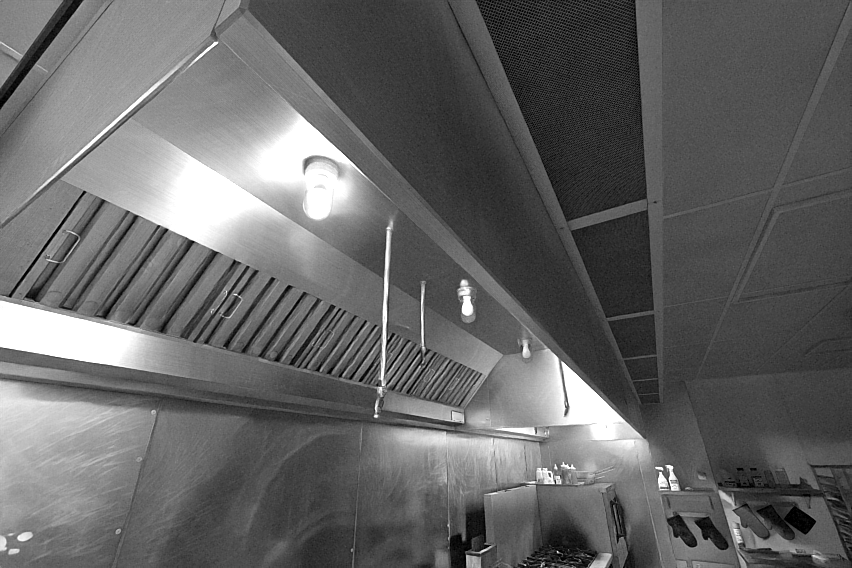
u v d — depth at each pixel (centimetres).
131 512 126.0
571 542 418.6
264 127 101.2
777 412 447.4
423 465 284.3
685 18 87.6
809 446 423.7
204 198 118.7
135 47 34.3
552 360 304.8
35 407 111.8
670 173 135.5
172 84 89.4
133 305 120.3
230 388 152.0
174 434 142.3
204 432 151.9
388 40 35.7
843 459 407.1
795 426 435.1
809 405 435.8
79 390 121.3
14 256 97.0
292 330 166.6
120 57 37.1
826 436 419.8
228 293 140.8
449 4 60.2
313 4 25.7
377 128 29.9
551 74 71.7
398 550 238.5
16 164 51.3
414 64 40.5
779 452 434.1
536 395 301.1
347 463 216.7
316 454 198.7
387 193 33.5
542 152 90.0
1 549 100.3
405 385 250.2
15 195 39.3
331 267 163.5
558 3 60.5
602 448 524.7
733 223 164.8
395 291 197.3
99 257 112.2
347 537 204.6
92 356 112.8
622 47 67.0
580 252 134.1
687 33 90.7
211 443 153.4
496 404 315.0
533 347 305.1
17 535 103.3
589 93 75.5
